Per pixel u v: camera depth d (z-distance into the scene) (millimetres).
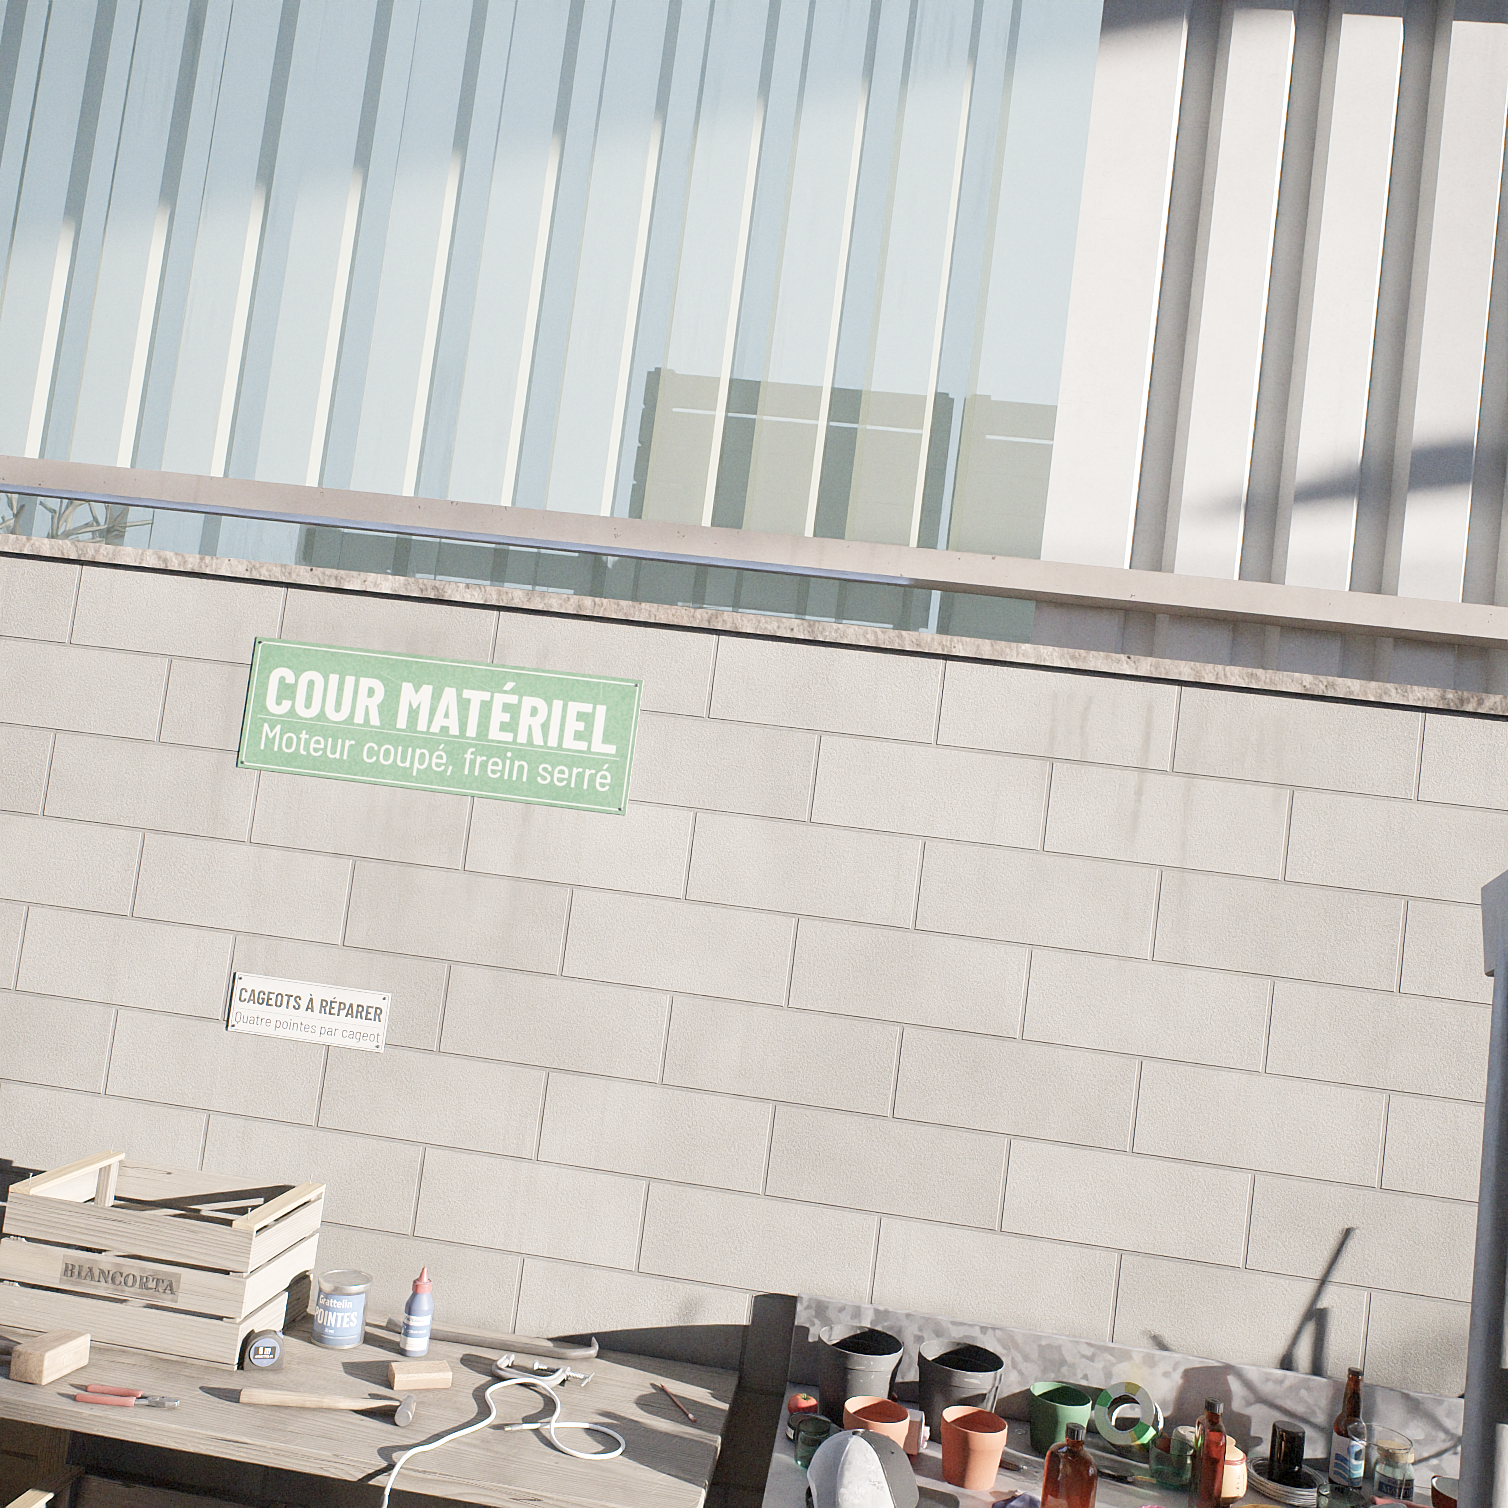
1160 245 3291
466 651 3113
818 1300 2901
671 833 3037
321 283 3482
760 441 3340
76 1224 2661
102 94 3630
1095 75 3328
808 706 3028
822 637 3022
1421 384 3198
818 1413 2754
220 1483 3025
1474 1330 777
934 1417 2688
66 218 3573
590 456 3379
